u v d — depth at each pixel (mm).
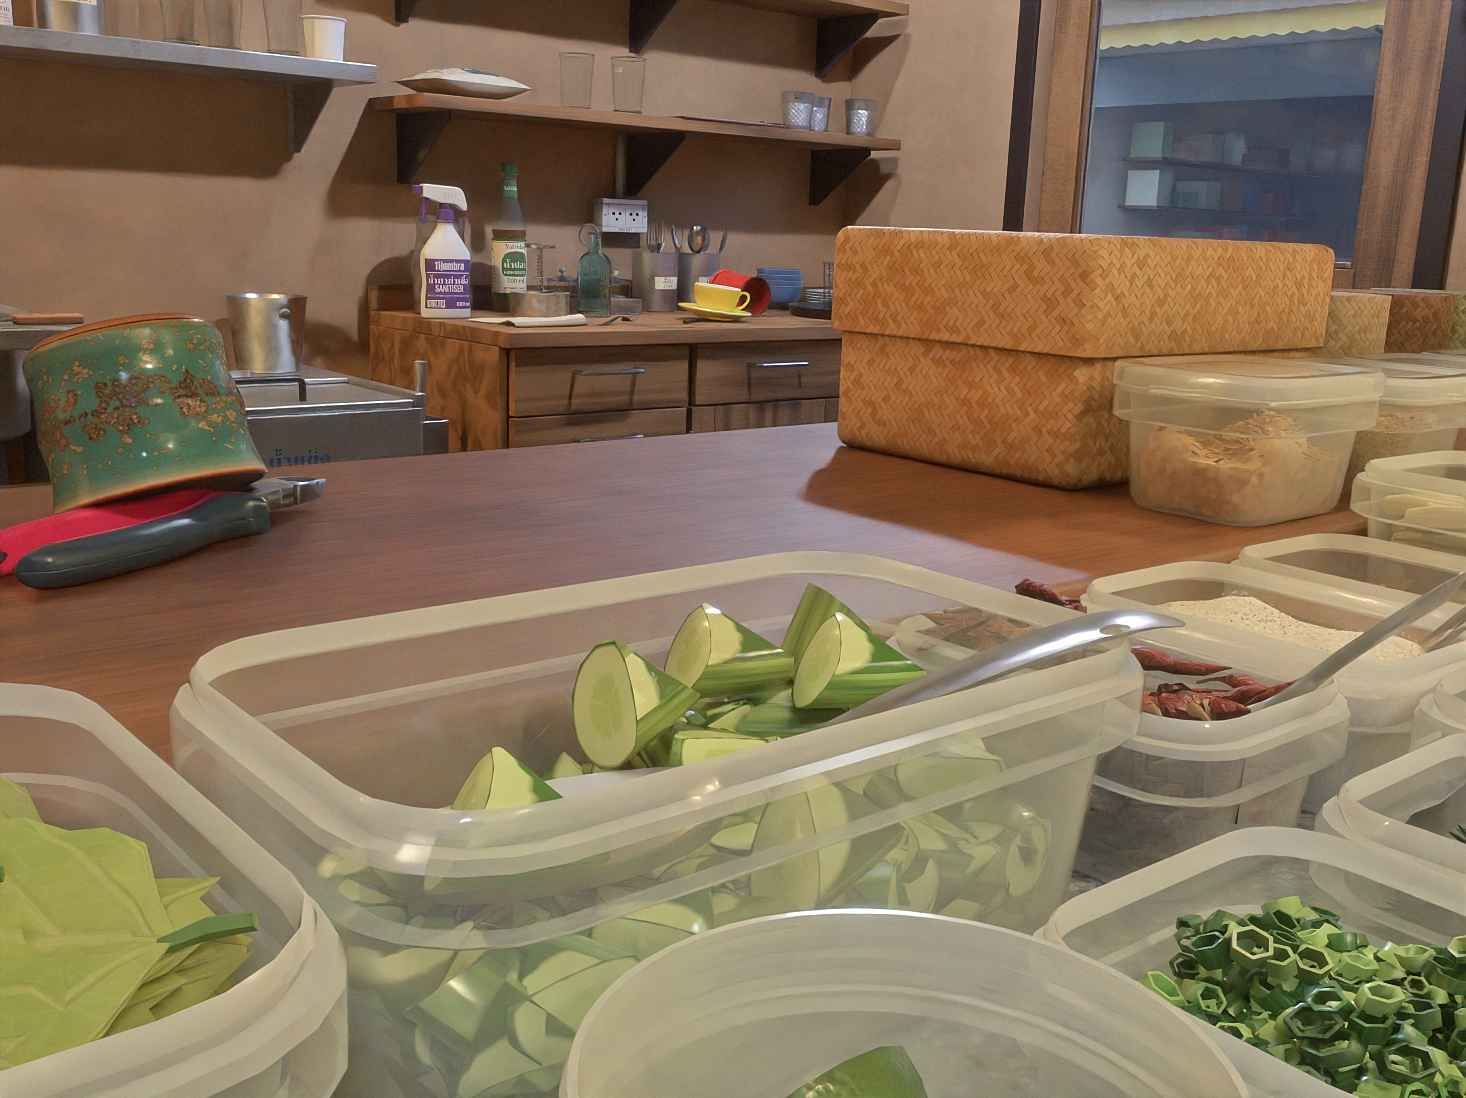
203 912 218
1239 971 280
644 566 564
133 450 549
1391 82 2524
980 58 3167
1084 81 3018
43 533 527
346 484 709
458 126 2834
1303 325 866
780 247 3438
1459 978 269
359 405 2259
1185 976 291
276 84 2587
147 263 2504
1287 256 840
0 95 2306
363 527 614
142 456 550
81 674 410
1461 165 2411
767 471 794
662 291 3043
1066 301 741
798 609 430
